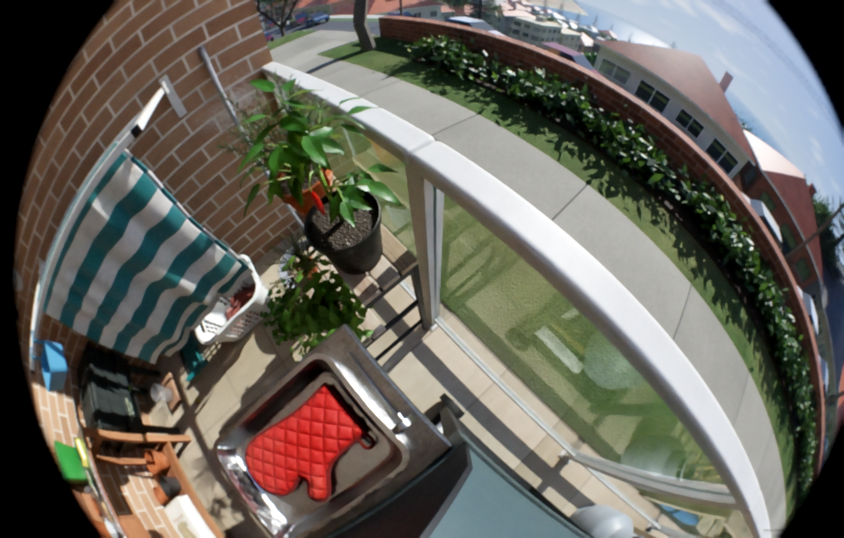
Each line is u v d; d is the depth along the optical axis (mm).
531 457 1016
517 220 308
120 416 471
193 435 920
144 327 549
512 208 316
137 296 497
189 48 360
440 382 1182
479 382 1183
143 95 326
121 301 430
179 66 383
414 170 380
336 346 409
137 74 237
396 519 204
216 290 832
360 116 411
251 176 1037
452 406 1010
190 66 424
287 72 578
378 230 522
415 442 347
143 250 449
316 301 655
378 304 1344
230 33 449
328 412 334
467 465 236
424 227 527
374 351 1238
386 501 296
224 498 775
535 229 304
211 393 1063
